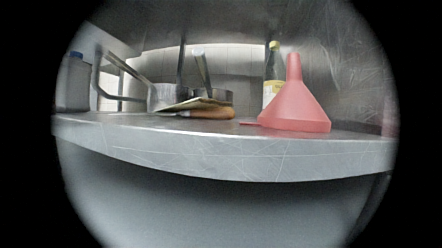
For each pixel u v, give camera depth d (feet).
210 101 0.750
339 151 0.249
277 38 1.926
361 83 0.477
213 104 0.745
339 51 0.617
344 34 0.537
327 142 0.251
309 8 0.853
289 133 0.332
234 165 0.276
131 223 0.471
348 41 0.519
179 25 1.985
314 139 0.257
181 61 2.669
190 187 0.949
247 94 3.027
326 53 0.760
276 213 0.668
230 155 0.275
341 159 0.250
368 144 0.237
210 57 3.017
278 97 0.520
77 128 0.326
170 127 0.324
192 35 2.372
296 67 0.504
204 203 0.767
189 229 0.528
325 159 0.255
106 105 3.471
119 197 0.639
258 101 3.019
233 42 2.654
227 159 0.276
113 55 0.630
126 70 0.794
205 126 0.401
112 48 1.428
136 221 0.495
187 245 0.427
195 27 2.086
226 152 0.275
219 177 0.282
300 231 0.494
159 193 0.801
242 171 0.276
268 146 0.265
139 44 1.694
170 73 3.148
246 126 0.478
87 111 1.006
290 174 0.267
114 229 0.394
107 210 0.493
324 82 0.829
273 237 0.484
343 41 0.561
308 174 0.262
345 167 0.251
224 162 0.277
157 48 2.839
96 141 0.316
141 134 0.291
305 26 0.997
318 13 0.745
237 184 1.051
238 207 0.744
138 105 3.328
